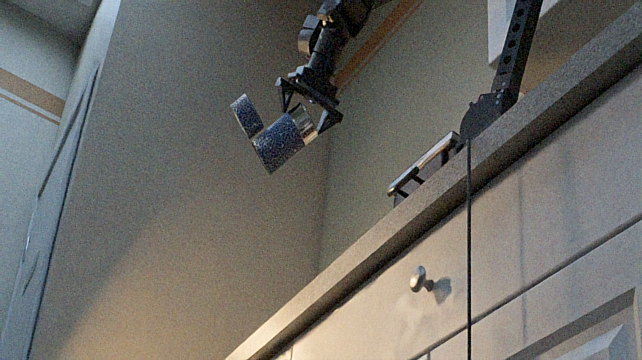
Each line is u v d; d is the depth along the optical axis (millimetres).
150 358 2152
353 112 2791
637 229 732
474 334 891
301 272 2632
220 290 2382
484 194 944
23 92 2929
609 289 742
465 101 2201
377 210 2453
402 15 2678
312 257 2685
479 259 919
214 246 2407
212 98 2551
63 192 2163
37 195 2825
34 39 3018
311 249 2691
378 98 2656
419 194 1016
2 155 2805
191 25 2565
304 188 2743
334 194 2740
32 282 2307
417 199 1017
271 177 2647
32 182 2872
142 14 2428
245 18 2752
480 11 2263
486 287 895
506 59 1243
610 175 779
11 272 2727
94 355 2033
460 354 902
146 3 2451
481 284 904
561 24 1464
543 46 1510
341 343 1136
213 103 2549
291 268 2606
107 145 2221
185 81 2488
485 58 2175
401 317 1023
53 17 3040
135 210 2237
